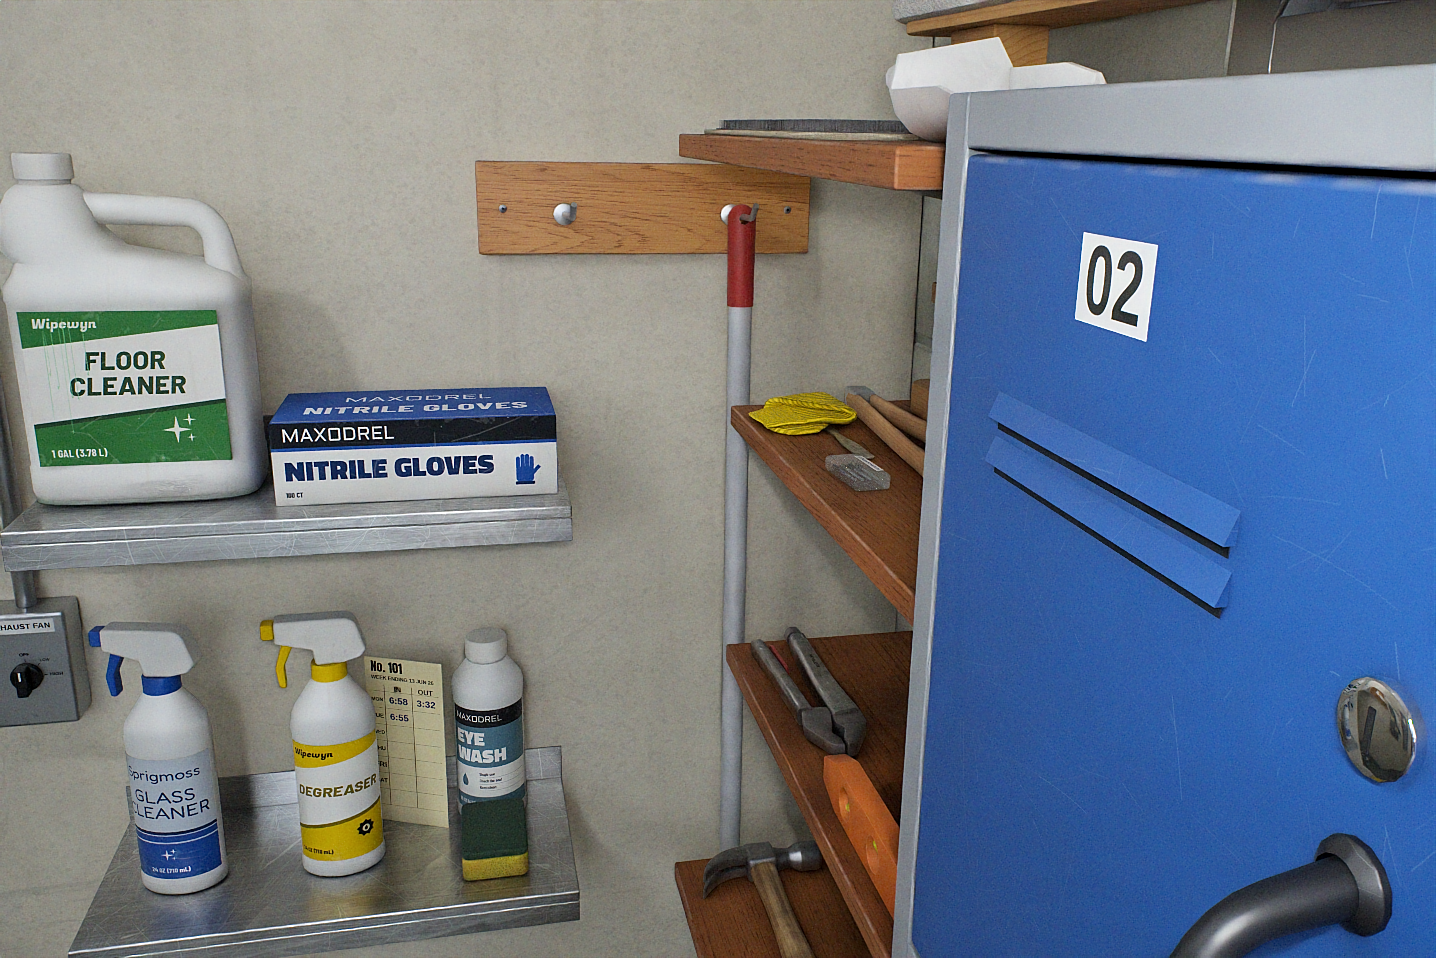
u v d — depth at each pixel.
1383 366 0.241
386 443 1.041
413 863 1.209
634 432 1.278
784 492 1.336
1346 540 0.254
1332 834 0.259
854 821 0.830
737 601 1.270
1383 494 0.243
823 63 1.211
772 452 0.947
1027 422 0.392
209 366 1.010
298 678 1.275
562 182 1.172
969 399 0.441
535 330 1.225
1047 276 0.378
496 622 1.306
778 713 1.025
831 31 1.204
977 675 0.445
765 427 1.015
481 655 1.236
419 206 1.166
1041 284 0.382
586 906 1.433
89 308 0.978
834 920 1.134
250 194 1.131
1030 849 0.408
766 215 1.225
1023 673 0.407
